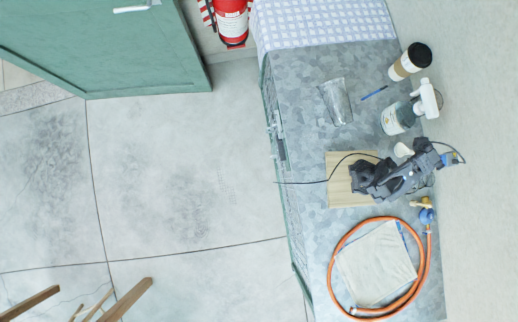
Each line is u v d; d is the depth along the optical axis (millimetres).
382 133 832
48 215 1720
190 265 1708
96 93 1630
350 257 807
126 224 1720
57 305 1681
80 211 1723
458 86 632
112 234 1715
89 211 1724
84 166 1742
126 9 722
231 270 1707
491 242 597
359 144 830
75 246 1708
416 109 630
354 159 809
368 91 840
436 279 804
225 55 1699
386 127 791
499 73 509
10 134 1753
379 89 830
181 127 1759
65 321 1674
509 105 501
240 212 1729
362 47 849
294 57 845
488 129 562
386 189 591
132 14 860
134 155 1747
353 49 848
